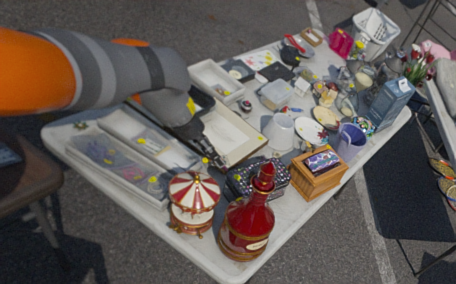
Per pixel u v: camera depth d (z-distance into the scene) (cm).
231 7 291.5
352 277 218.2
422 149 324.4
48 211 157.2
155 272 166.0
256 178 88.8
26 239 148.3
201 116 124.2
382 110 166.9
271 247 119.5
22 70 45.8
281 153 142.2
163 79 75.0
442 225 284.7
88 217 163.7
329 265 214.4
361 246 233.7
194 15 265.3
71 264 151.6
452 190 315.4
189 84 84.3
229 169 122.0
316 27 339.4
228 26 277.9
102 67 62.8
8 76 44.5
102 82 63.2
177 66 78.9
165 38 240.2
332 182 141.2
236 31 279.6
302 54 175.9
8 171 93.2
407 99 173.2
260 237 101.2
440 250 268.9
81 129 108.0
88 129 104.3
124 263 161.6
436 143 341.0
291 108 157.1
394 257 243.0
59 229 155.8
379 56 370.9
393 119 182.9
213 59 252.4
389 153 297.6
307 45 183.7
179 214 102.7
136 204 105.0
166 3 257.2
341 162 140.4
